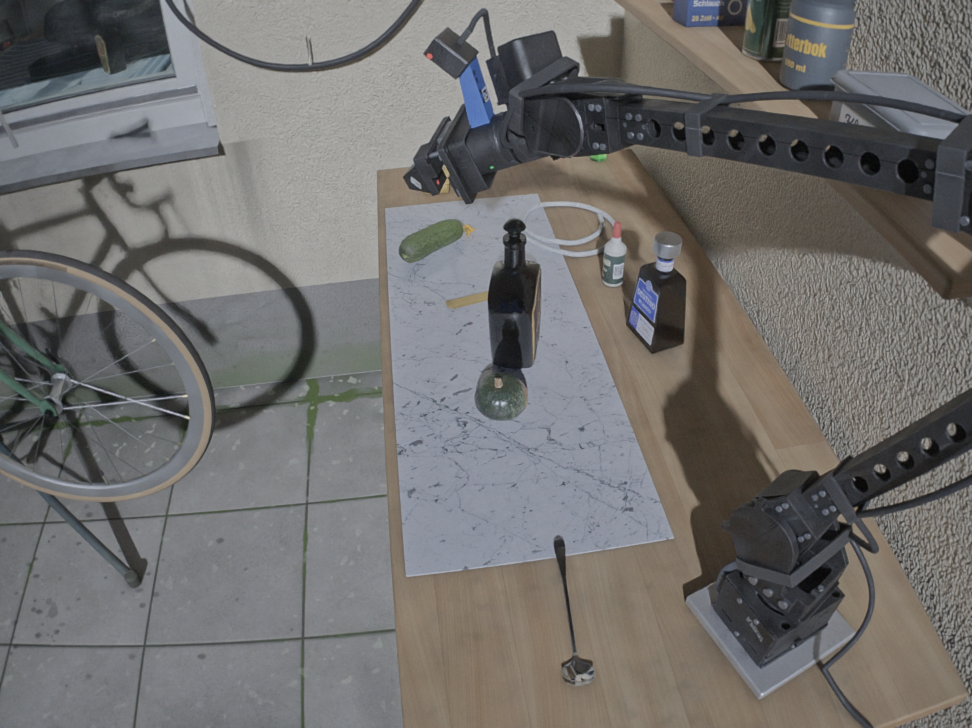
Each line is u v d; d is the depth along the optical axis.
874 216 0.542
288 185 1.788
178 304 1.961
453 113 1.734
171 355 1.255
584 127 0.602
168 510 1.806
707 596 0.738
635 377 1.034
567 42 1.655
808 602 0.615
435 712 0.660
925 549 0.749
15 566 1.634
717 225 1.281
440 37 0.652
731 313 1.146
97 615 1.541
